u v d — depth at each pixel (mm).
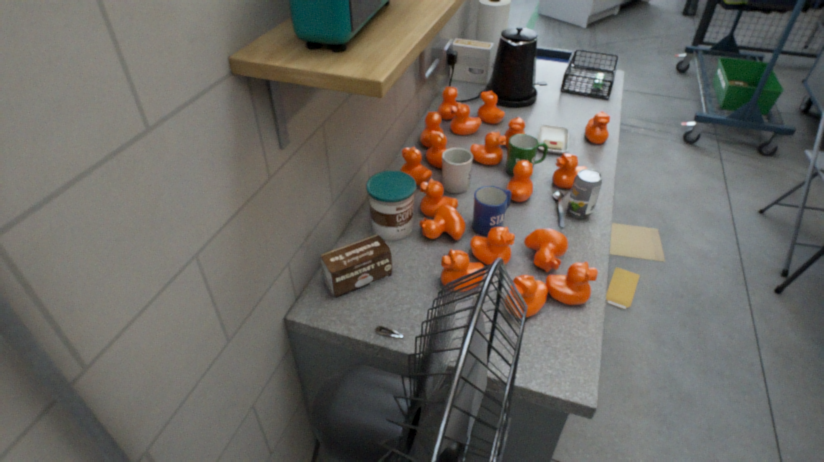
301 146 965
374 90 666
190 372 788
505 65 1671
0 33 430
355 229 1256
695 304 2280
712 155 3205
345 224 1261
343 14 677
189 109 662
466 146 1549
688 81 4011
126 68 557
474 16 2112
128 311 638
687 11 5169
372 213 1199
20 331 474
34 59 462
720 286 2363
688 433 1825
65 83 495
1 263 474
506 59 1659
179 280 716
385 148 1420
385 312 1059
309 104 959
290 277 1040
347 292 1094
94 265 573
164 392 739
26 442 540
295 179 970
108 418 645
